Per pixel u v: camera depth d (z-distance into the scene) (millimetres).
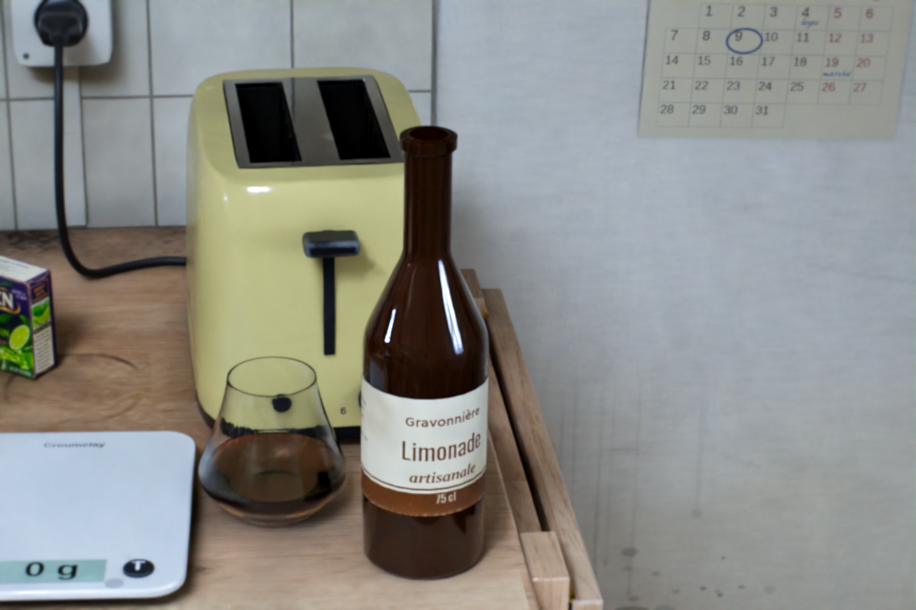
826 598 2016
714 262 1865
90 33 1680
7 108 1730
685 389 1911
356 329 1426
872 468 1966
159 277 1698
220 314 1423
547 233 1836
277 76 1569
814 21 1785
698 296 1876
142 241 1759
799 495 1968
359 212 1399
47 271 1525
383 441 1283
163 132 1753
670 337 1889
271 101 1563
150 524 1333
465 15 1751
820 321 1899
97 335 1605
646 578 1985
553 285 1856
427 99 1767
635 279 1863
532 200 1822
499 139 1797
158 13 1713
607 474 1937
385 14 1734
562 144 1805
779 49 1791
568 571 1369
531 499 1451
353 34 1738
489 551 1348
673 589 1993
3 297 1522
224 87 1544
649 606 1998
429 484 1286
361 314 1423
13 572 1281
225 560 1333
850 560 2003
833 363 1918
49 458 1403
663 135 1810
